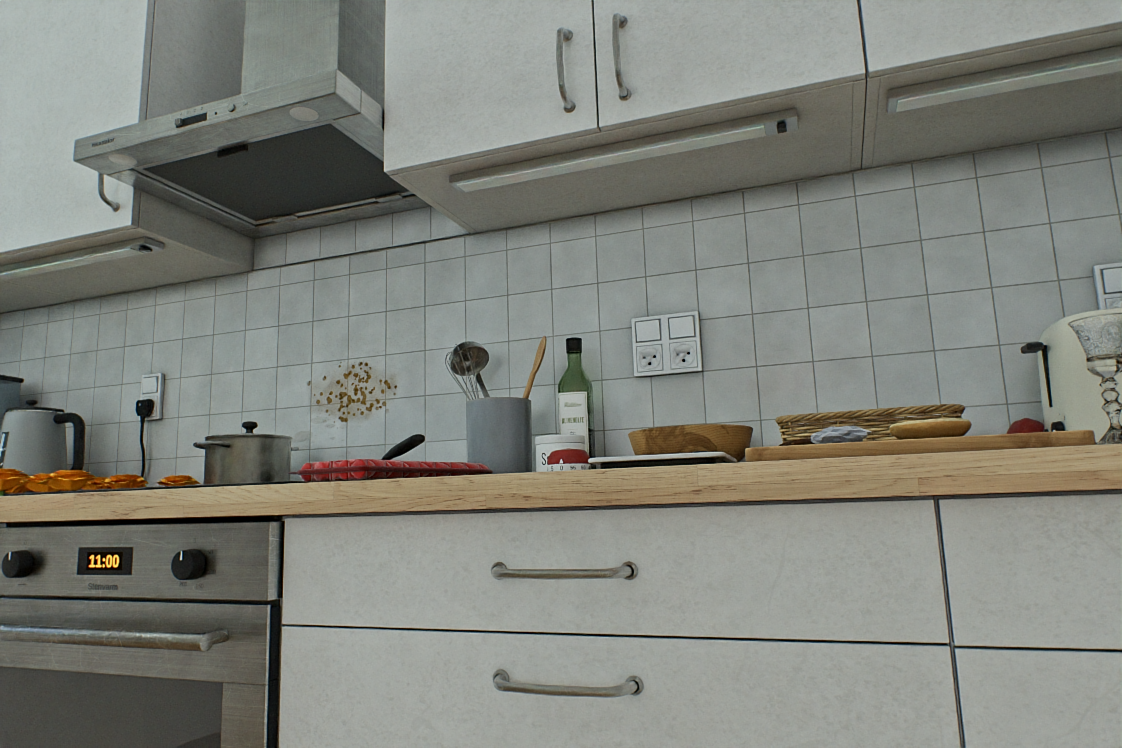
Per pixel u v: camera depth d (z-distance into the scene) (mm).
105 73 1633
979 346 1271
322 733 947
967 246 1301
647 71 1182
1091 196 1246
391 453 1303
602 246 1538
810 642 770
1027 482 691
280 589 1003
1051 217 1262
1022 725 695
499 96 1270
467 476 889
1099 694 678
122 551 1078
